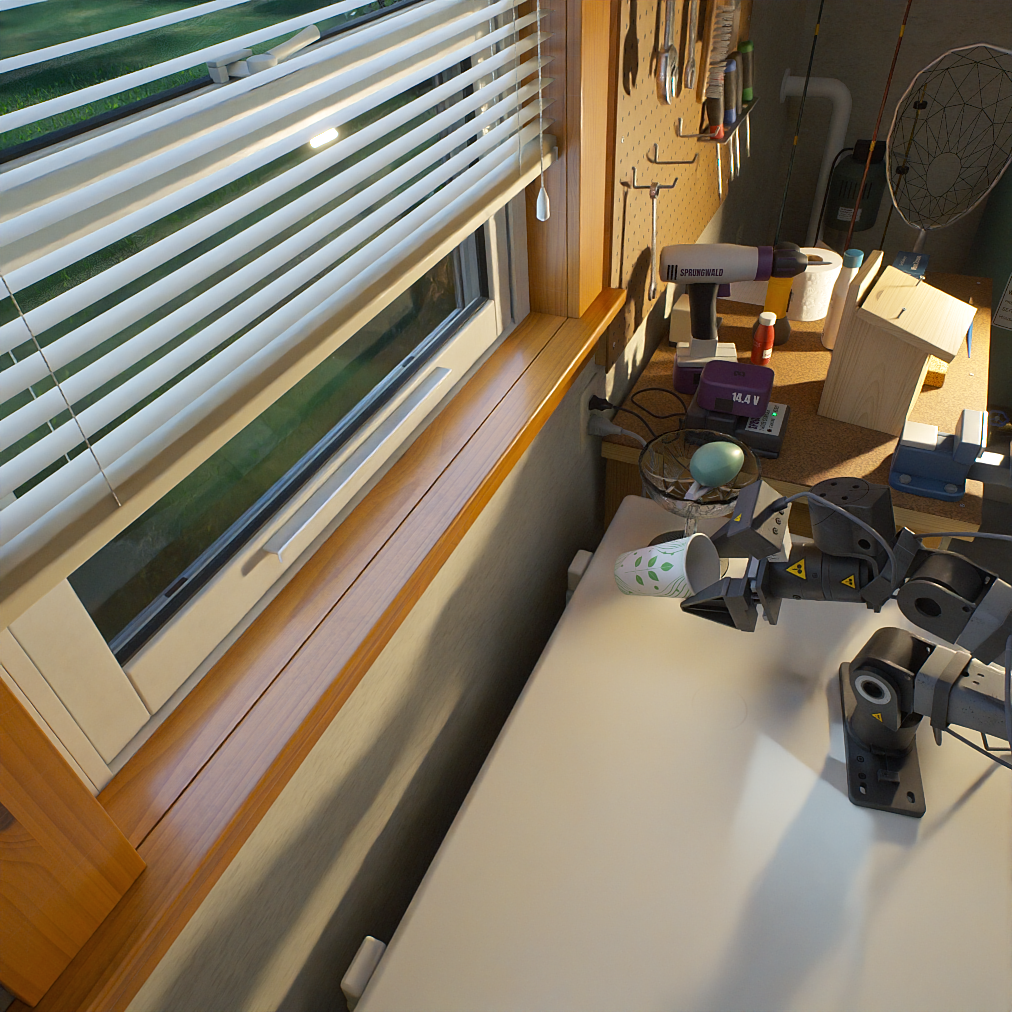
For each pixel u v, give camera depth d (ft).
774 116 7.276
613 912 2.627
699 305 4.276
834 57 7.532
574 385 3.865
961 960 2.478
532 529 3.812
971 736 3.041
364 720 2.672
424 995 2.477
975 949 2.499
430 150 2.362
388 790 2.997
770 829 2.808
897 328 3.816
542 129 2.912
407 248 2.306
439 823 3.614
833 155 7.416
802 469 4.022
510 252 3.353
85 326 1.472
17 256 1.436
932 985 2.431
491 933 2.599
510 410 3.006
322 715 2.077
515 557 3.684
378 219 2.160
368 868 3.005
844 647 3.380
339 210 2.036
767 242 8.833
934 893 2.625
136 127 1.429
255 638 2.227
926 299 4.020
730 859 2.737
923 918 2.571
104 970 1.605
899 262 5.357
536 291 3.518
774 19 6.158
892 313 3.872
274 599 2.336
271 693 2.083
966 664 2.649
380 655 2.662
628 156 3.520
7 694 1.327
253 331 1.873
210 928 2.143
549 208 3.246
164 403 1.653
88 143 1.372
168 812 1.851
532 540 3.853
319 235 1.922
